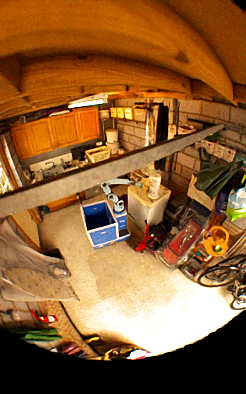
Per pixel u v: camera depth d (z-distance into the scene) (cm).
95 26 7.9
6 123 194.1
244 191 76.5
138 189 208.4
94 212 217.9
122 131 333.7
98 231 163.0
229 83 41.1
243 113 82.7
